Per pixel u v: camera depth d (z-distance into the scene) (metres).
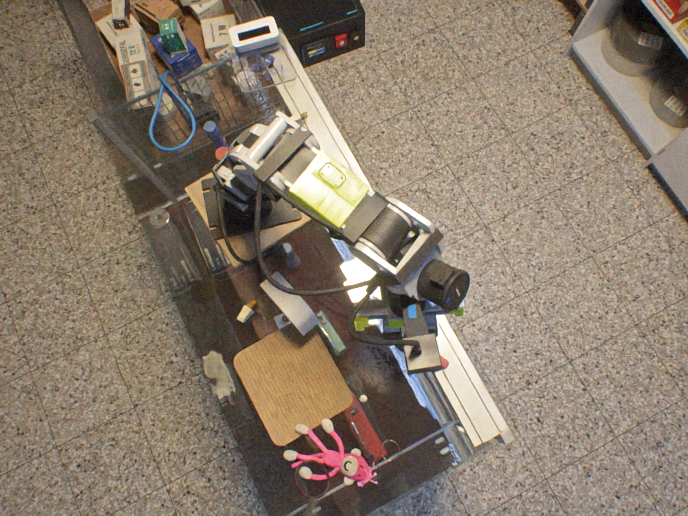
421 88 2.146
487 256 1.956
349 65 2.178
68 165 2.075
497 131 2.091
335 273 1.473
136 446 1.795
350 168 1.033
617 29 1.928
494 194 2.021
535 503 1.733
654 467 1.757
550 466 1.762
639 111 1.997
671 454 1.768
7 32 2.242
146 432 1.807
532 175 2.039
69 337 1.896
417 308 0.662
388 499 1.742
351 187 0.611
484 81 2.151
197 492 1.754
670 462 1.761
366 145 2.082
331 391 0.909
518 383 1.835
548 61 2.172
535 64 2.169
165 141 1.539
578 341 1.870
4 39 2.233
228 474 1.768
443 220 1.995
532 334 1.879
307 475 0.863
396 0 2.260
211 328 1.898
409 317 0.650
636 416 1.801
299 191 0.600
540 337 1.875
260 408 0.903
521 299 1.912
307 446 1.353
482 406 0.911
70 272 1.960
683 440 1.779
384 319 0.748
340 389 0.910
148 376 1.856
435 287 0.626
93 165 2.073
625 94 2.017
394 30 2.221
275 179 0.594
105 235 1.996
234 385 1.845
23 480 1.771
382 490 1.749
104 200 2.034
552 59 2.174
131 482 1.765
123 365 1.867
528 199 2.014
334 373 0.917
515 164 2.052
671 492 1.737
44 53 2.212
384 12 2.245
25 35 2.237
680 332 1.874
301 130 0.605
